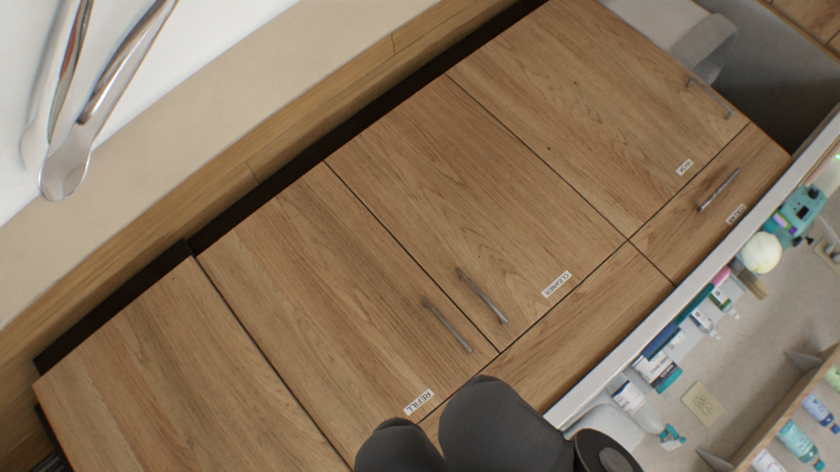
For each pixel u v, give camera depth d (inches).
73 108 10.39
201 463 47.67
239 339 51.65
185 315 52.97
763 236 58.85
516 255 53.16
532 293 51.68
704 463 64.43
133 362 51.65
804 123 68.78
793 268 72.25
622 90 58.91
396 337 51.31
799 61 63.66
